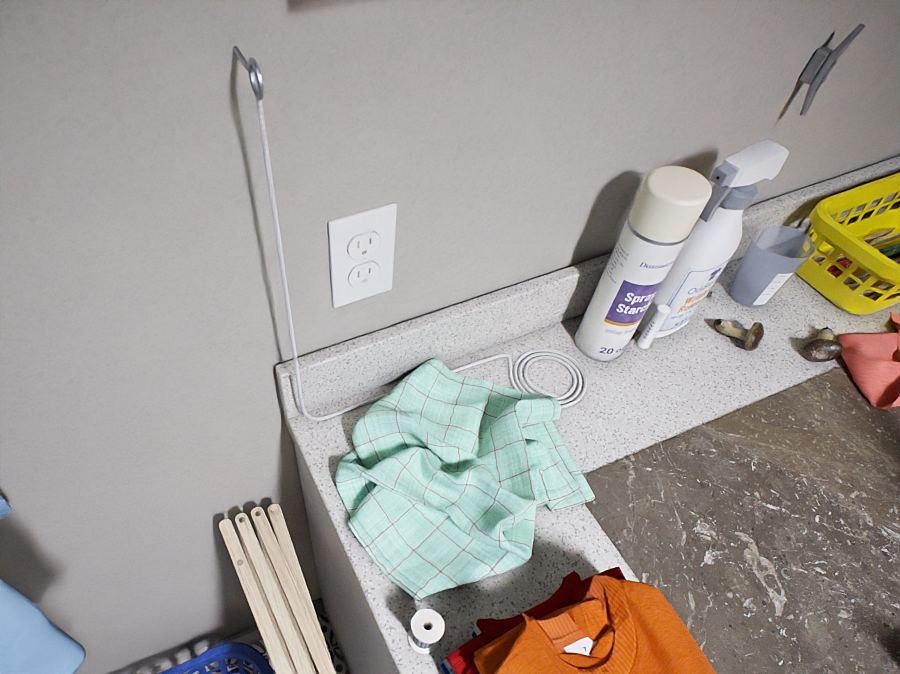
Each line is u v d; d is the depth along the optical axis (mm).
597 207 703
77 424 640
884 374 734
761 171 619
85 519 787
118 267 509
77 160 426
